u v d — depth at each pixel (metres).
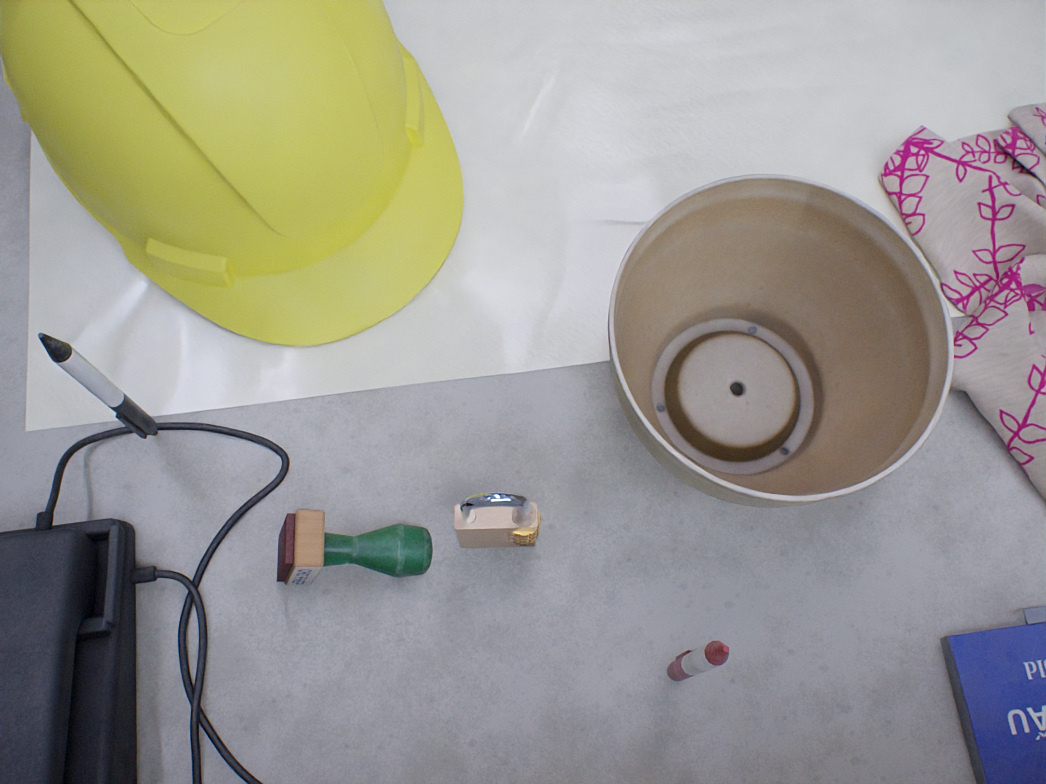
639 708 0.523
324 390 0.575
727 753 0.517
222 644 0.530
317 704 0.521
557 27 0.657
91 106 0.478
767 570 0.547
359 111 0.505
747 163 0.627
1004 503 0.561
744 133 0.634
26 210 0.609
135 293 0.592
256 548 0.546
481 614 0.537
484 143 0.628
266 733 0.516
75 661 0.491
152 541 0.546
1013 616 0.541
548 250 0.605
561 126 0.633
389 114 0.543
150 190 0.502
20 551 0.486
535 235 0.608
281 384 0.575
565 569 0.545
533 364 0.582
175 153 0.484
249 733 0.516
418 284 0.591
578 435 0.570
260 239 0.535
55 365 0.577
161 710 0.519
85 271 0.596
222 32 0.462
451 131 0.631
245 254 0.547
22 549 0.486
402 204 0.589
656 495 0.559
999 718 0.512
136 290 0.592
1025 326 0.550
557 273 0.601
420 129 0.585
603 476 0.562
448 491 0.558
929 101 0.644
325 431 0.568
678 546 0.550
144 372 0.576
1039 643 0.524
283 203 0.506
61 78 0.478
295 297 0.576
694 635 0.535
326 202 0.521
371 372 0.579
